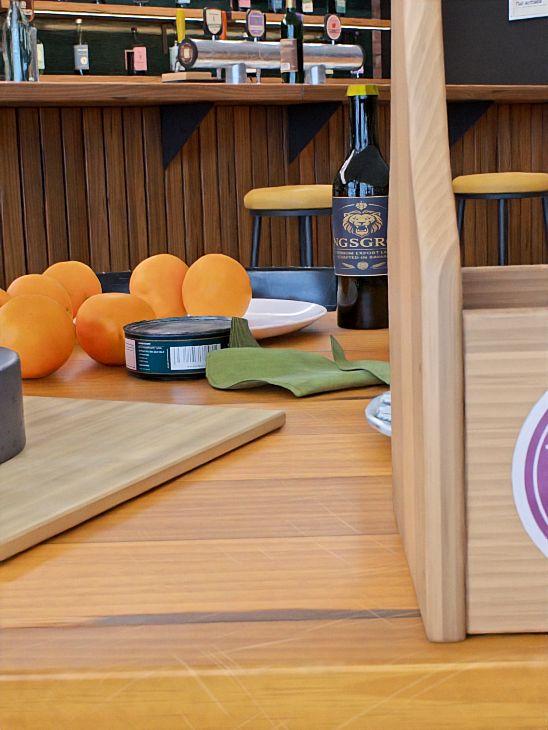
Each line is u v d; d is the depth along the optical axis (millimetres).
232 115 4370
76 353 1030
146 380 898
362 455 661
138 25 6976
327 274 1614
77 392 862
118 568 495
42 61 6309
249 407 793
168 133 4140
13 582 483
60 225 3944
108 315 945
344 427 727
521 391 399
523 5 7434
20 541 513
